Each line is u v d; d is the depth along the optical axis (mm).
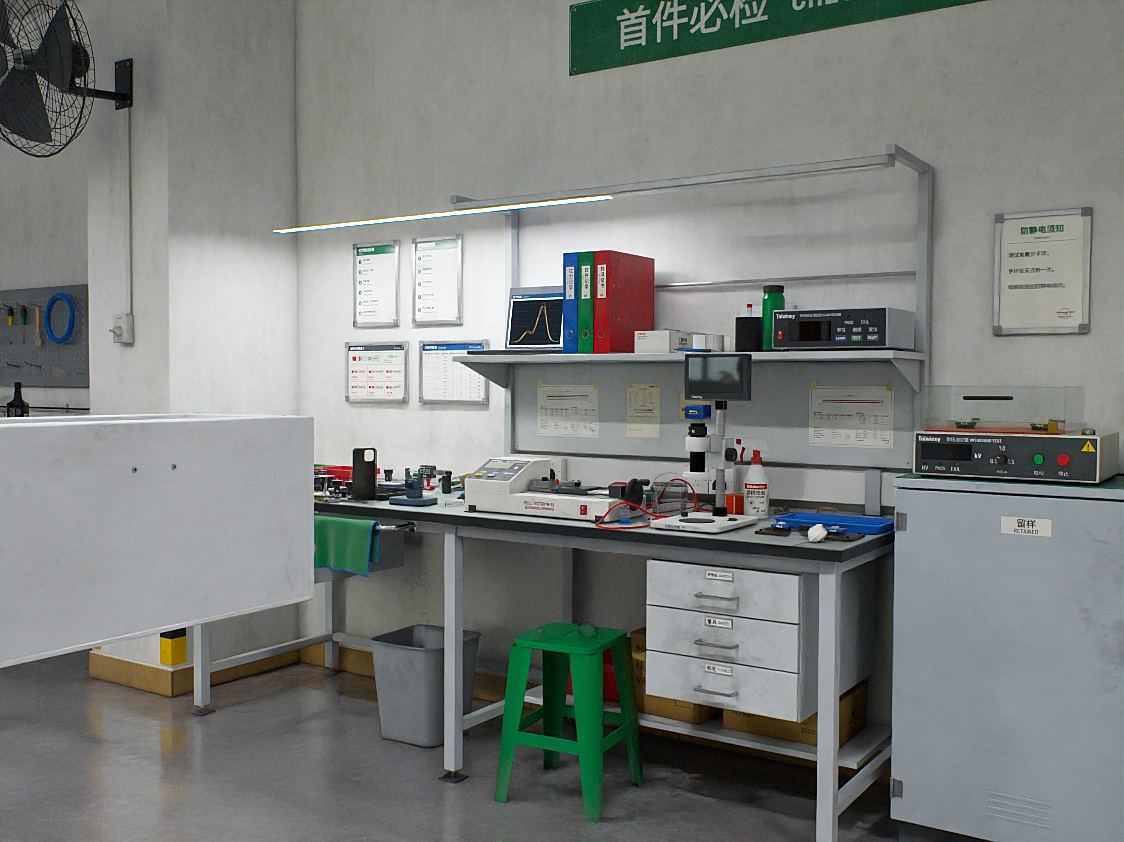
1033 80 2961
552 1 3813
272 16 4410
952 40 3074
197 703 3883
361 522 3278
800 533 2734
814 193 3308
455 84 4062
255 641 4415
